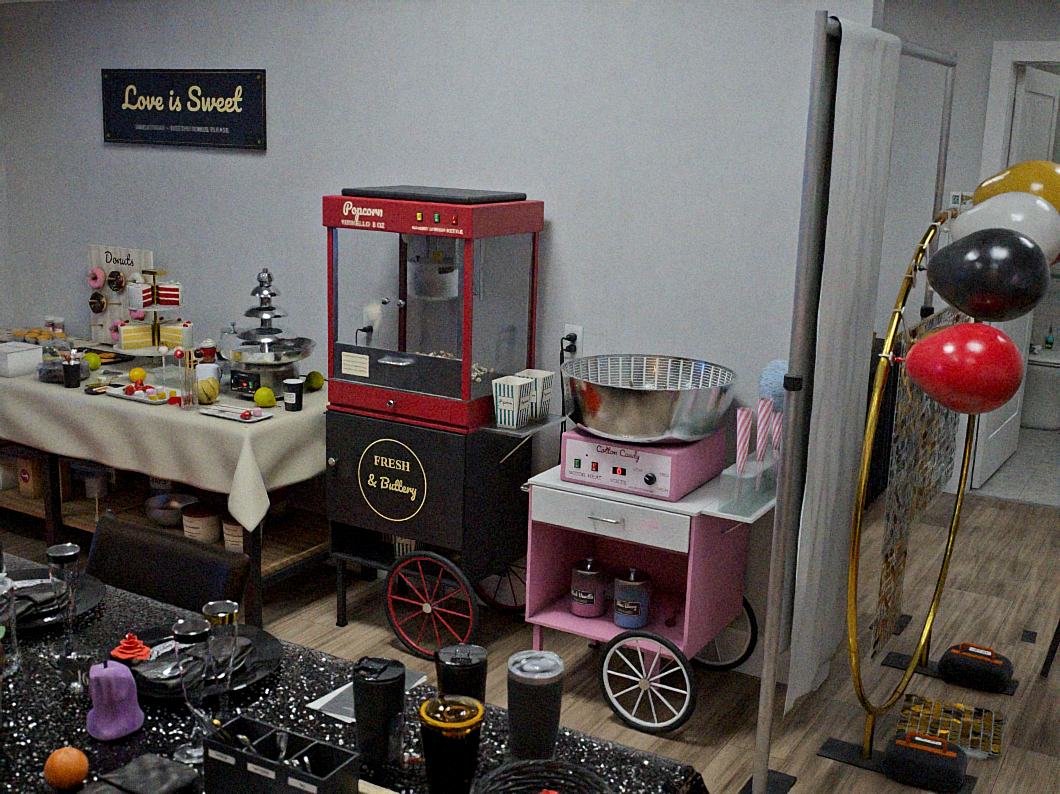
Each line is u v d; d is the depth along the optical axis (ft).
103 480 15.980
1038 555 17.094
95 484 15.922
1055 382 24.035
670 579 13.105
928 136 19.193
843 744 11.615
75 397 14.138
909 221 19.575
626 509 11.510
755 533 12.817
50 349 16.382
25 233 17.910
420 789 6.142
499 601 14.615
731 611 12.475
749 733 11.819
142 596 8.453
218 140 15.537
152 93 15.982
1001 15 18.337
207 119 15.570
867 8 11.302
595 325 13.349
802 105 11.772
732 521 12.108
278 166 15.229
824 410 10.437
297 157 15.049
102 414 13.921
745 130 12.105
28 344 15.276
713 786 10.844
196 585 8.900
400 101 14.130
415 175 14.205
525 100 13.298
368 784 6.019
